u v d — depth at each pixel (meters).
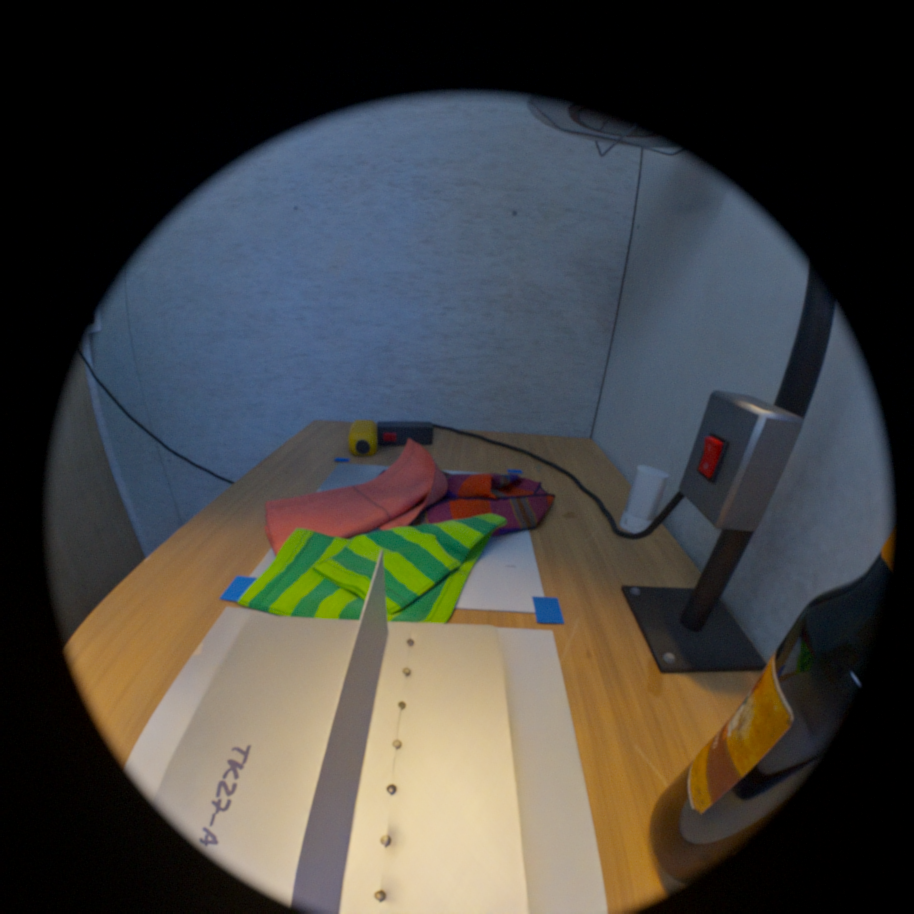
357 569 0.343
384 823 0.163
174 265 0.641
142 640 0.262
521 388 0.776
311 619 0.274
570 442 0.751
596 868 0.163
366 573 0.333
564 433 0.824
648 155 0.523
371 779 0.181
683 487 0.274
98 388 0.764
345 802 0.152
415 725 0.210
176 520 0.956
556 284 0.674
